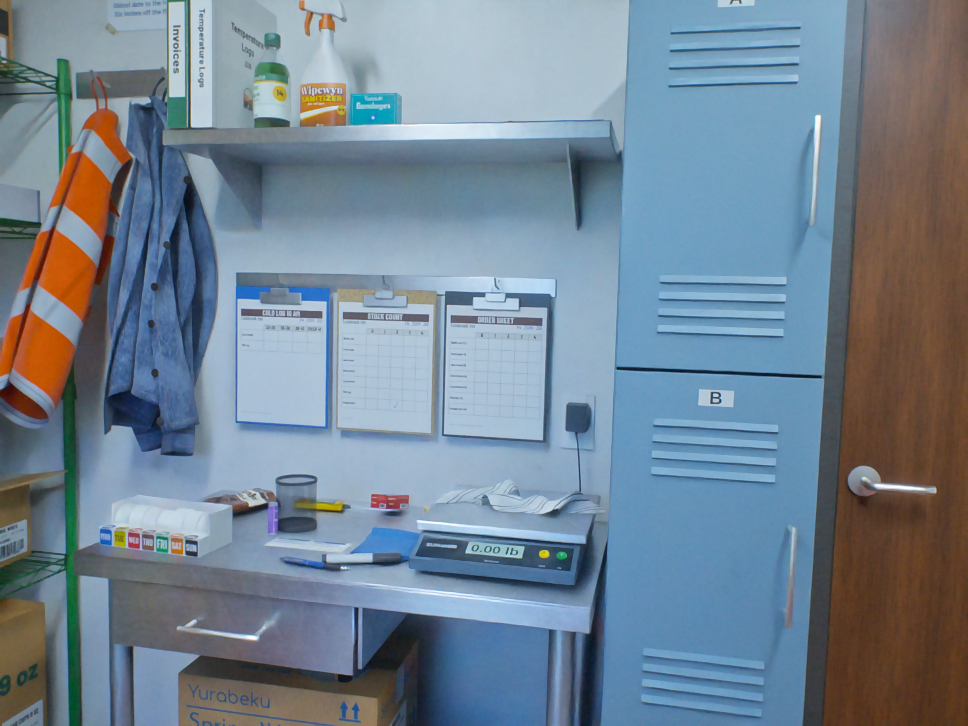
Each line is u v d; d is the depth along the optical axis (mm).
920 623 1653
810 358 1162
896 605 1660
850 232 1546
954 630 1640
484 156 1620
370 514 1706
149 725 1990
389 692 1519
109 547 1443
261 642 1361
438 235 1736
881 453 1644
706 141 1170
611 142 1445
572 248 1676
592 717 1744
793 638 1197
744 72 1152
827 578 1603
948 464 1619
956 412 1608
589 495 1613
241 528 1580
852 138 1532
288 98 1615
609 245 1659
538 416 1694
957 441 1612
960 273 1587
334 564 1357
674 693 1242
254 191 1784
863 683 1686
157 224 1734
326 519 1659
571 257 1678
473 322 1709
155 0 1835
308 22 1603
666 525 1225
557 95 1659
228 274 1850
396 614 1512
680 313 1194
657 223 1194
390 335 1751
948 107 1570
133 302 1740
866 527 1661
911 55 1577
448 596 1267
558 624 1232
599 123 1401
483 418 1720
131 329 1738
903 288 1612
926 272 1600
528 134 1429
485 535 1377
